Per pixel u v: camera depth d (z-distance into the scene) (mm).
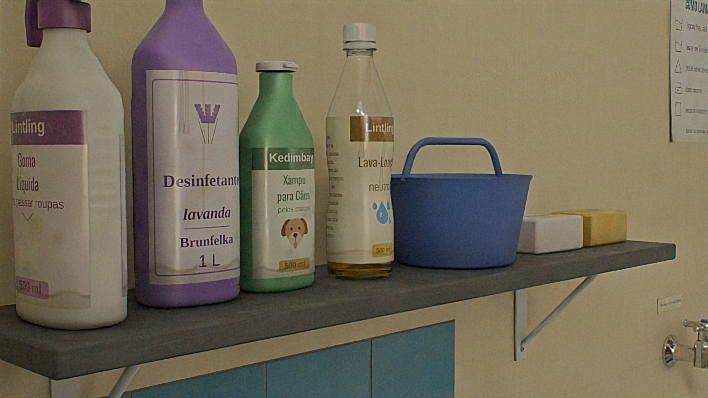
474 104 1077
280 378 870
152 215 643
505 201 853
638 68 1367
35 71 585
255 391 848
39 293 577
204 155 652
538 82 1174
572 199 1247
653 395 1448
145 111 642
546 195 1199
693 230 1531
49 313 573
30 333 564
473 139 925
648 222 1412
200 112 648
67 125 559
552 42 1194
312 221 748
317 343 906
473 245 850
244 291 729
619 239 1103
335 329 924
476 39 1075
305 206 737
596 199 1294
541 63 1177
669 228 1465
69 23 582
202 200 652
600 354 1320
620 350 1364
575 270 932
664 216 1451
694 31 1498
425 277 808
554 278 903
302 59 876
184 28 648
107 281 575
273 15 847
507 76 1123
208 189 655
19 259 596
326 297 699
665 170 1447
